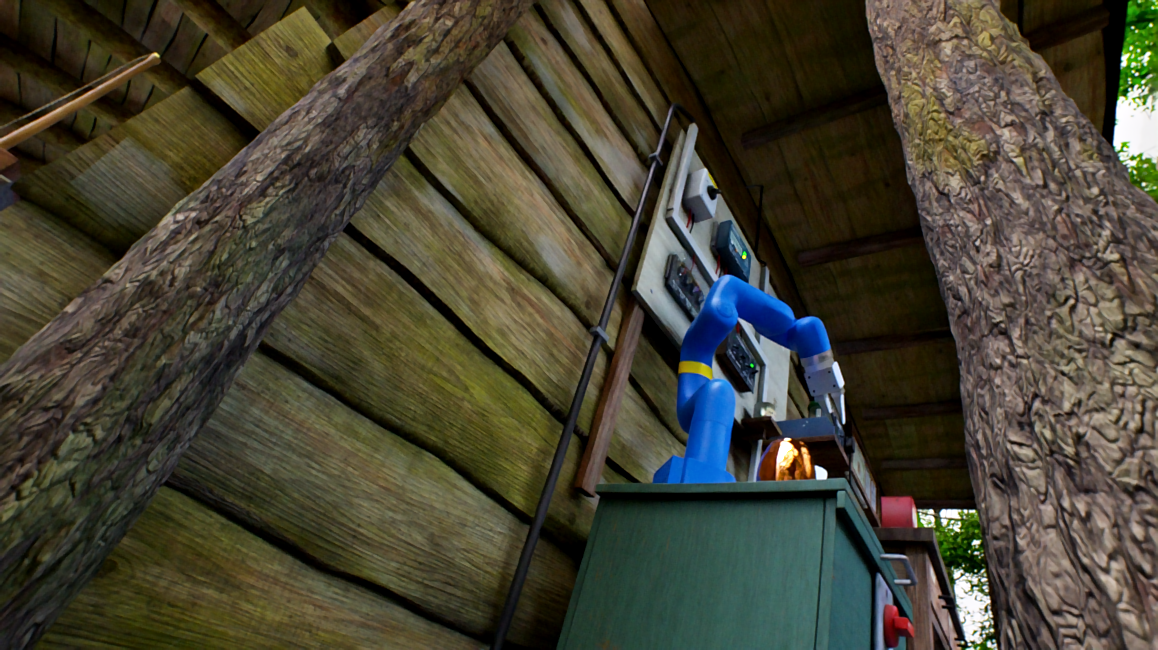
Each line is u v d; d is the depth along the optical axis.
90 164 0.451
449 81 0.702
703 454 0.922
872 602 0.739
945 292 0.395
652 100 1.510
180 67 2.982
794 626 0.566
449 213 0.833
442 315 0.792
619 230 1.230
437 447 0.735
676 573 0.702
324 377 0.615
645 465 1.140
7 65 2.869
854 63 1.716
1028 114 0.375
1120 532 0.204
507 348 0.874
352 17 2.418
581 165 1.157
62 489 0.310
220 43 2.532
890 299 2.480
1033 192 0.328
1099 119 1.565
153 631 0.432
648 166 1.409
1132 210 0.298
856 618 0.647
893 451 3.479
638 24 1.548
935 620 1.176
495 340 0.855
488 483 0.791
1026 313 0.291
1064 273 0.284
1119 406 0.225
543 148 1.048
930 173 0.436
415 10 0.693
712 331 1.121
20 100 3.438
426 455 0.727
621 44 1.427
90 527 0.328
